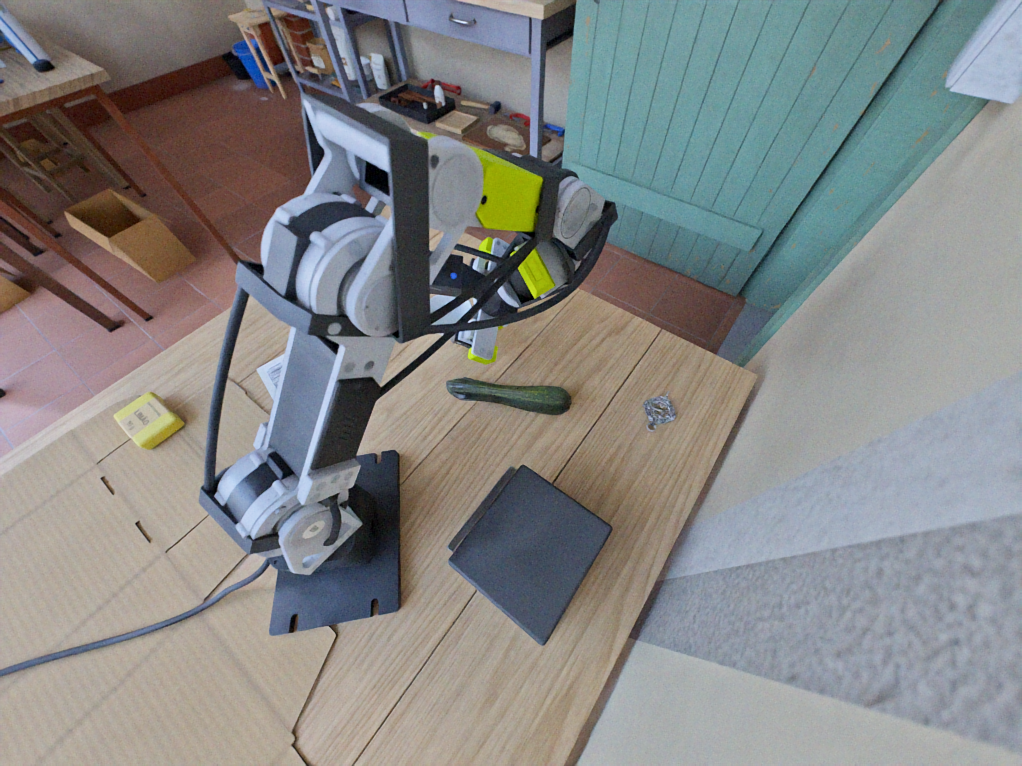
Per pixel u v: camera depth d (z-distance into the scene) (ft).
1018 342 0.502
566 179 0.988
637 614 1.213
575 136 5.434
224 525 0.881
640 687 0.965
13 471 1.492
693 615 0.927
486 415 1.602
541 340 1.811
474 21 4.900
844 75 3.475
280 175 7.750
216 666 1.151
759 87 3.881
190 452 1.523
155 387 1.702
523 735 1.064
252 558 1.319
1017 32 0.908
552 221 0.966
